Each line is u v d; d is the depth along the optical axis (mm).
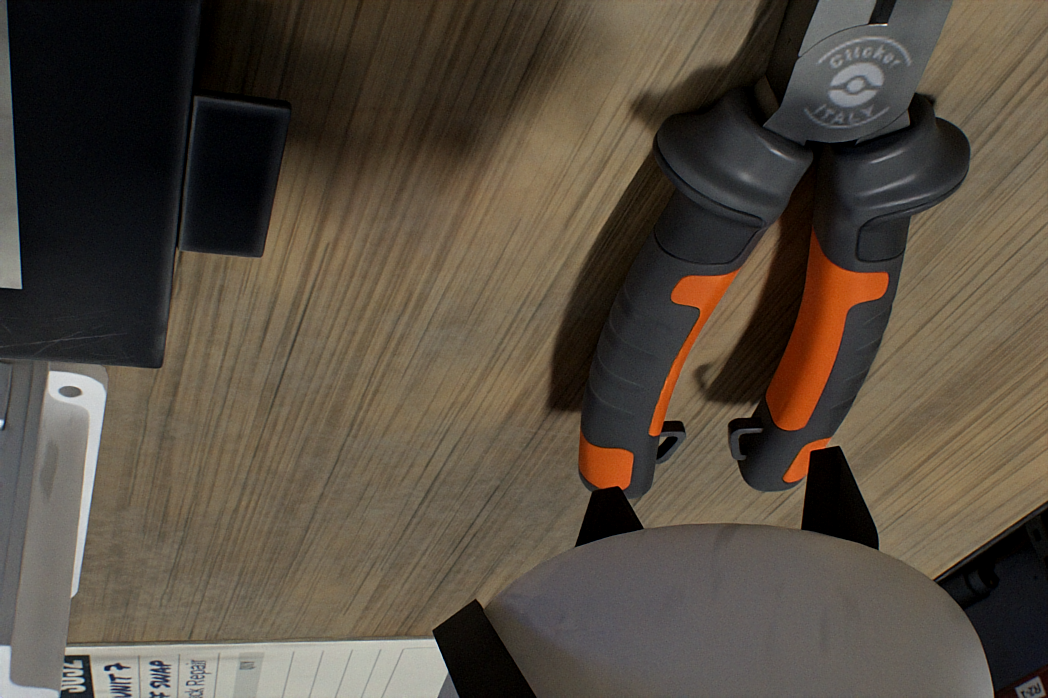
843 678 125
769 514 392
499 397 311
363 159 232
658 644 132
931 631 134
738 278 280
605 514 181
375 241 253
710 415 333
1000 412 353
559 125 231
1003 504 410
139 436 305
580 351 298
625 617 137
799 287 286
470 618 152
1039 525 1956
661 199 253
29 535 253
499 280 269
